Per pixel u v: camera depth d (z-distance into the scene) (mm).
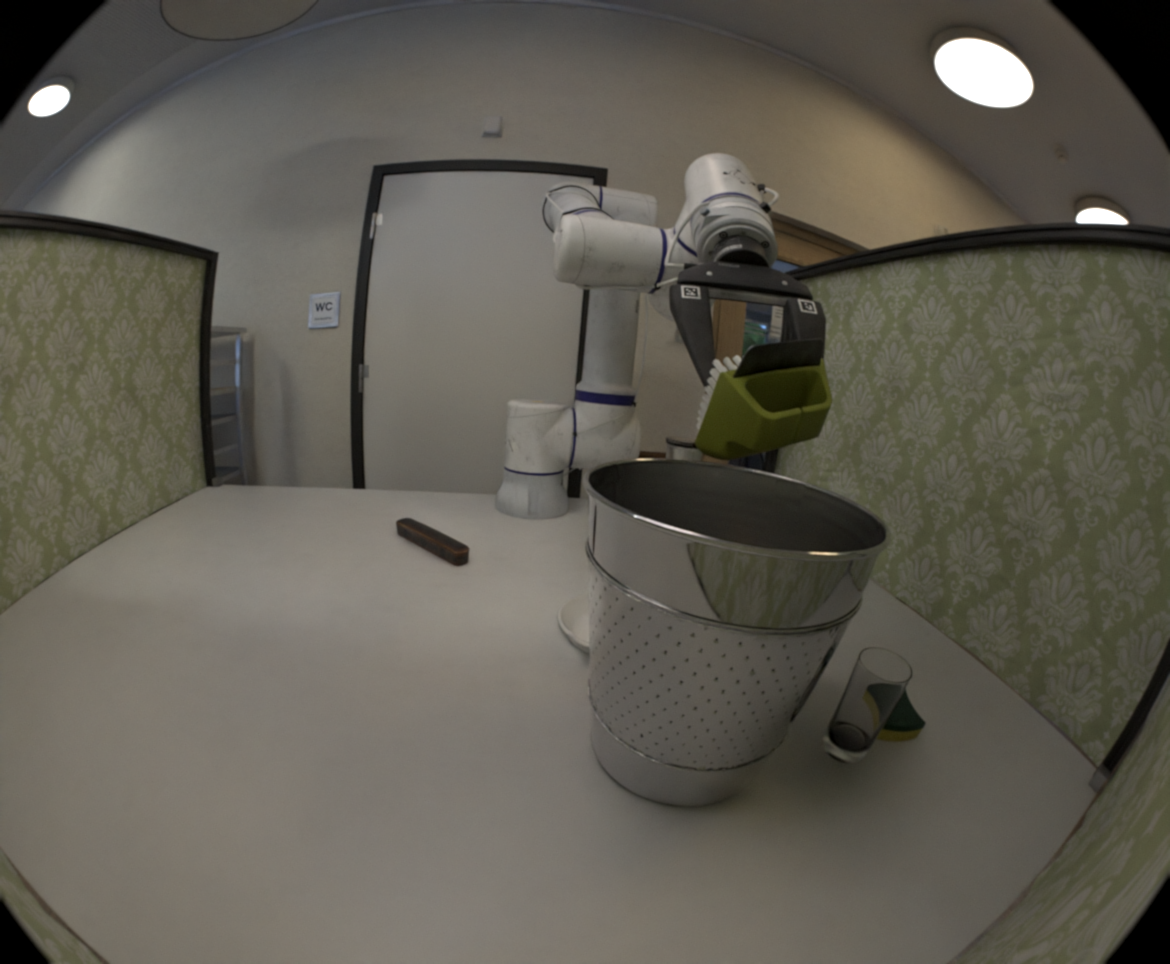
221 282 1415
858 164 1508
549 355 1742
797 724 448
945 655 560
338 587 671
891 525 824
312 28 927
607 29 1199
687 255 498
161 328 767
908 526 767
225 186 1236
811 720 453
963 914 145
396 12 1008
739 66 1300
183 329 870
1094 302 251
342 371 1656
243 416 1643
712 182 403
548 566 841
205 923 126
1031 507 454
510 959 190
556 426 1056
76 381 481
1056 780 231
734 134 1455
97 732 230
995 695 434
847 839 279
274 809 266
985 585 547
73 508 520
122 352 631
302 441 1724
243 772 291
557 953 199
